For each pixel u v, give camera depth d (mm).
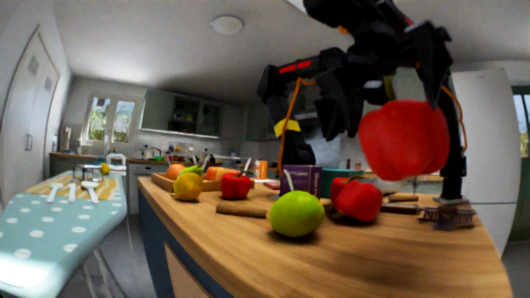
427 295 76
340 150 2615
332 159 2694
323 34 1573
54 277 64
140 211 637
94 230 202
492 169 798
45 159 1314
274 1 1162
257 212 331
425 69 113
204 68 2414
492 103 802
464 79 986
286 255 186
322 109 366
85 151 2116
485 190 823
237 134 4314
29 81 688
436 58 128
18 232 75
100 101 2464
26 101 725
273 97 578
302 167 296
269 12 1306
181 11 1212
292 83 2916
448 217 204
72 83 1994
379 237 220
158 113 2908
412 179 1389
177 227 257
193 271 215
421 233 206
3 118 395
